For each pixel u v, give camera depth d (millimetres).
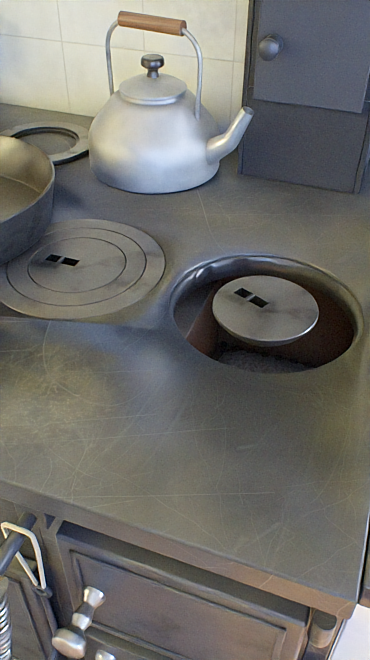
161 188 834
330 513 455
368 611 451
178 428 518
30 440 507
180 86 825
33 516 500
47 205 736
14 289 671
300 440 509
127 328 620
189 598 488
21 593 617
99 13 951
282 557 427
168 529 444
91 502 461
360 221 790
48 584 642
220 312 641
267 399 545
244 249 736
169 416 528
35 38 1015
